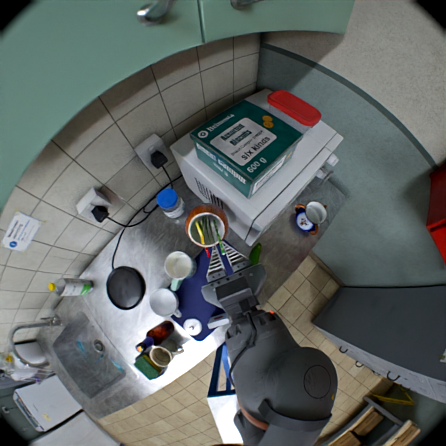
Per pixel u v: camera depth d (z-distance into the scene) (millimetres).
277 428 87
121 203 595
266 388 137
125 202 611
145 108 391
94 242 603
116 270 614
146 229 677
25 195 251
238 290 196
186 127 567
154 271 627
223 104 599
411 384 259
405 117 260
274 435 81
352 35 193
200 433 953
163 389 1157
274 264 620
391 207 514
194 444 877
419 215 399
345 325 909
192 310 580
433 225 218
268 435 83
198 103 513
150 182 645
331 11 108
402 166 374
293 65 426
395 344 433
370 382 991
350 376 1077
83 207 418
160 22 66
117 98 307
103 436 682
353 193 662
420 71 116
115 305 569
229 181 407
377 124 363
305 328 1308
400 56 135
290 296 1406
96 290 606
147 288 609
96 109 287
